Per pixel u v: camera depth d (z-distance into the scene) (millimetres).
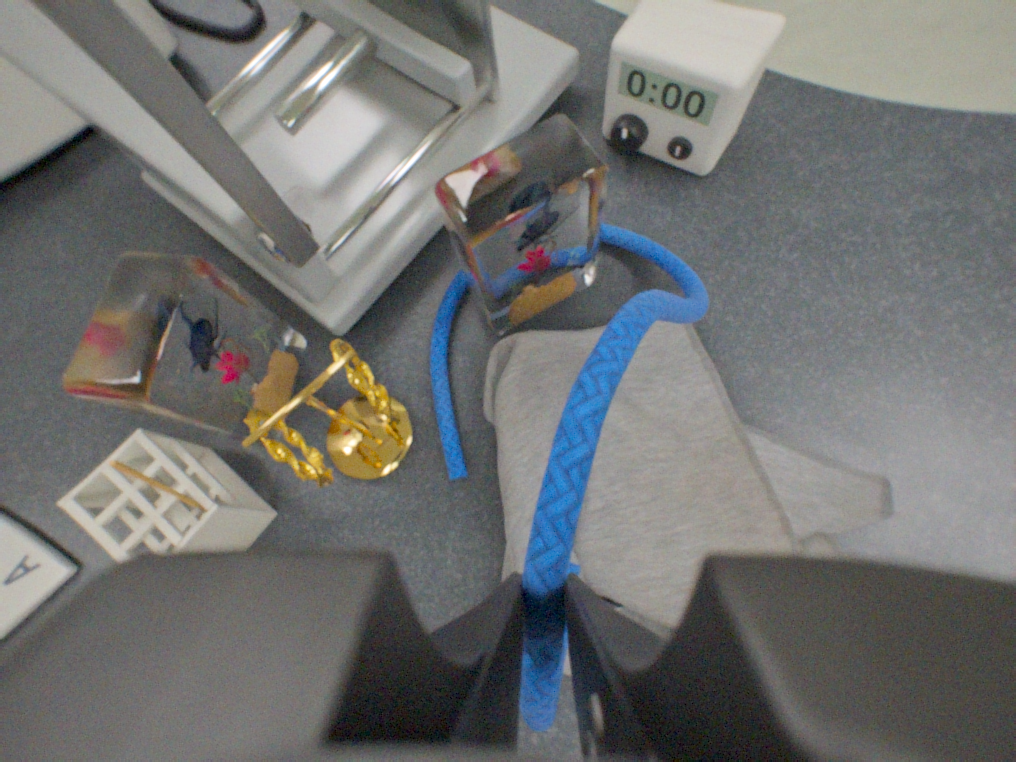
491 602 103
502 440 284
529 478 272
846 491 277
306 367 348
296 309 363
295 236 247
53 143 417
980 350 296
